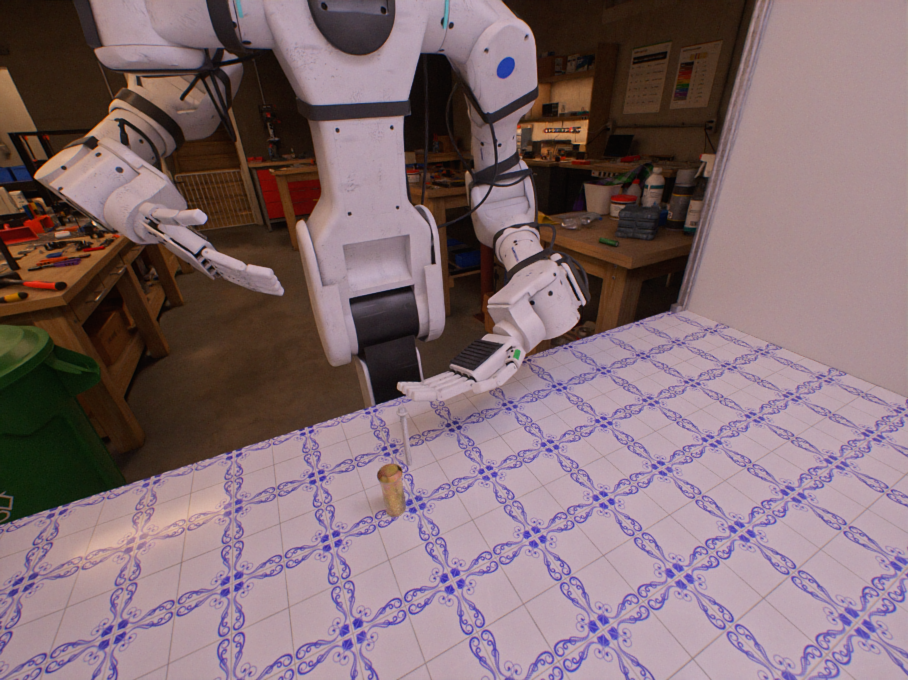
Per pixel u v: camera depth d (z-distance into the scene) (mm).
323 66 448
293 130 5550
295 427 1808
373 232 584
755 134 702
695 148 3192
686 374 687
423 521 453
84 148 515
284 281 3603
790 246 698
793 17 613
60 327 1409
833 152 613
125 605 382
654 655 329
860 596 361
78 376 1185
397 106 505
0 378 958
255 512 472
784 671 315
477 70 538
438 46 514
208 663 337
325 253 567
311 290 628
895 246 576
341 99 474
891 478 475
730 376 677
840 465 496
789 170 670
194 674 330
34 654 346
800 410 592
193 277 3825
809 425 562
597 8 3640
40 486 1084
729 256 798
